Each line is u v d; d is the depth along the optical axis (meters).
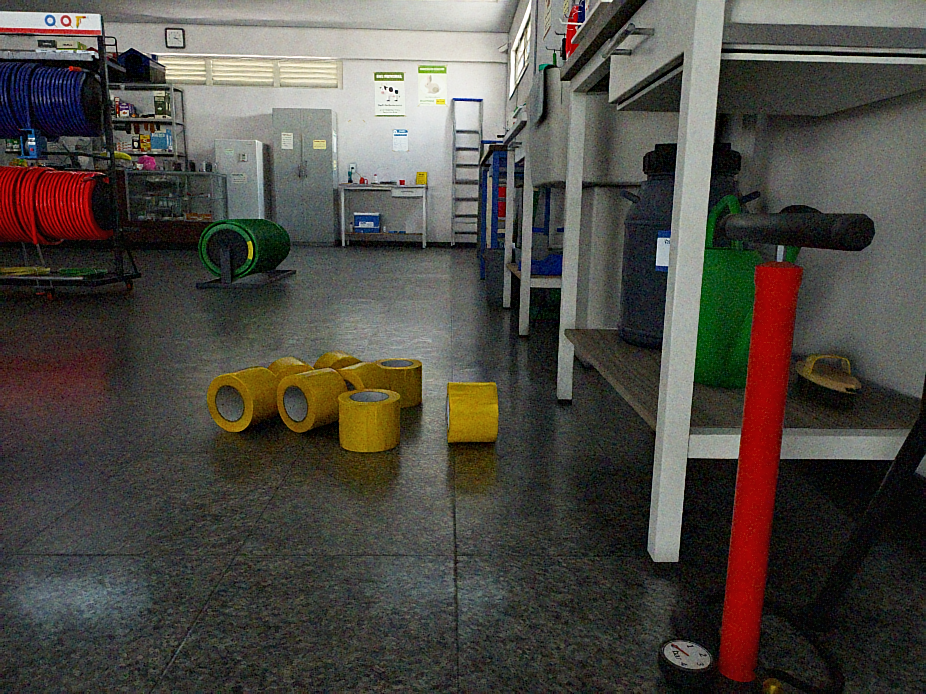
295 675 0.714
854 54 0.875
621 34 0.989
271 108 9.487
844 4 0.852
